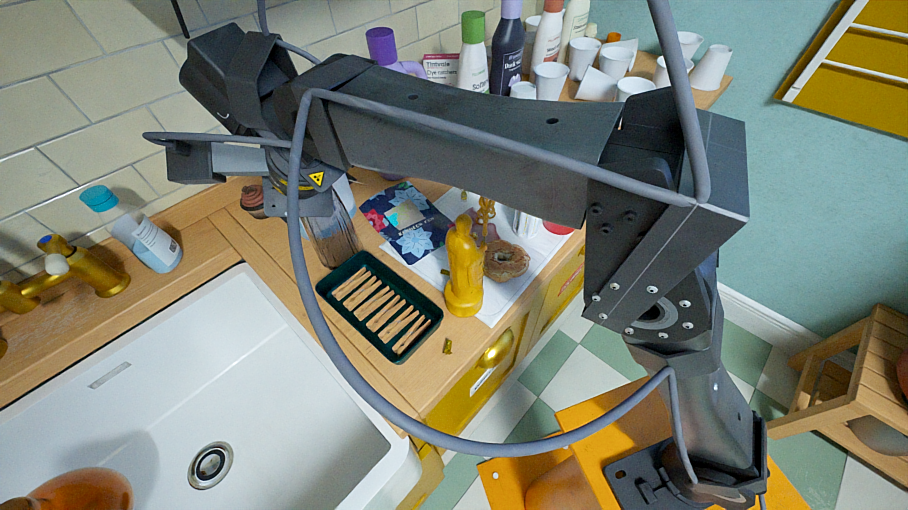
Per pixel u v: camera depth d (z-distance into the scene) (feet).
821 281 3.967
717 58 3.087
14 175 1.648
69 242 1.930
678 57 0.366
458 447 0.427
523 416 4.312
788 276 4.180
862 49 2.743
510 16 2.576
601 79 2.991
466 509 3.744
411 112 0.565
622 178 0.457
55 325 1.888
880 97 2.825
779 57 3.130
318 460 2.200
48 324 1.893
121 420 2.172
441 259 2.105
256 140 0.845
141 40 1.718
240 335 2.512
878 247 3.441
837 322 4.108
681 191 0.445
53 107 1.624
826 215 3.575
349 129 0.734
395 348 1.716
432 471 2.834
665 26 0.355
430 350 1.754
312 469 2.171
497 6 3.356
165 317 2.057
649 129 0.630
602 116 0.583
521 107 0.660
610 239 0.567
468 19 2.217
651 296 0.602
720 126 0.562
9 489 1.896
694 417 0.899
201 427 2.335
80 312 1.935
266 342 2.702
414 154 0.692
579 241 2.175
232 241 2.234
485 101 0.693
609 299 0.664
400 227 2.246
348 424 2.326
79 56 1.599
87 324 1.888
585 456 1.450
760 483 0.980
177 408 2.414
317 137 0.811
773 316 4.554
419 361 1.720
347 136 0.753
